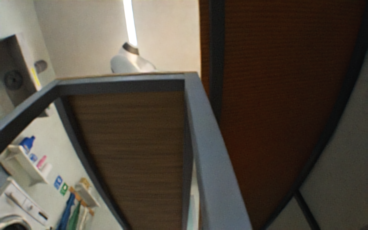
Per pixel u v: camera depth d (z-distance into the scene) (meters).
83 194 2.656
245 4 0.444
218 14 0.427
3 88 1.332
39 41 1.872
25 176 1.517
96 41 2.057
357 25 0.456
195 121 0.223
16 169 1.408
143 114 0.441
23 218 0.931
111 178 0.590
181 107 0.434
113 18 1.919
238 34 0.495
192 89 0.309
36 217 1.084
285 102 0.640
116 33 2.026
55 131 2.201
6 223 0.769
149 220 0.809
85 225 2.510
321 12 0.443
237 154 0.788
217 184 0.140
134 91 0.370
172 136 0.485
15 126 0.225
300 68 0.559
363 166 0.536
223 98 0.618
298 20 0.464
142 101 0.420
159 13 1.929
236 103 0.632
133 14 1.914
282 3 0.437
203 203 0.136
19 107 0.253
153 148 0.508
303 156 0.849
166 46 2.163
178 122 0.459
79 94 0.400
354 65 0.520
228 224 0.108
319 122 0.714
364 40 0.452
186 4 1.883
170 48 2.180
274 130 0.719
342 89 0.601
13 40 1.337
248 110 0.652
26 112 0.253
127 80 0.356
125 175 0.580
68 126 0.414
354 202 0.560
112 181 0.601
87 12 1.841
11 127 0.216
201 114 0.237
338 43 0.500
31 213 1.044
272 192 1.044
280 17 0.462
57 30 1.913
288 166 0.886
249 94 0.613
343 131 0.664
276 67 0.557
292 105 0.649
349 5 0.419
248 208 1.150
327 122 0.711
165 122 0.458
